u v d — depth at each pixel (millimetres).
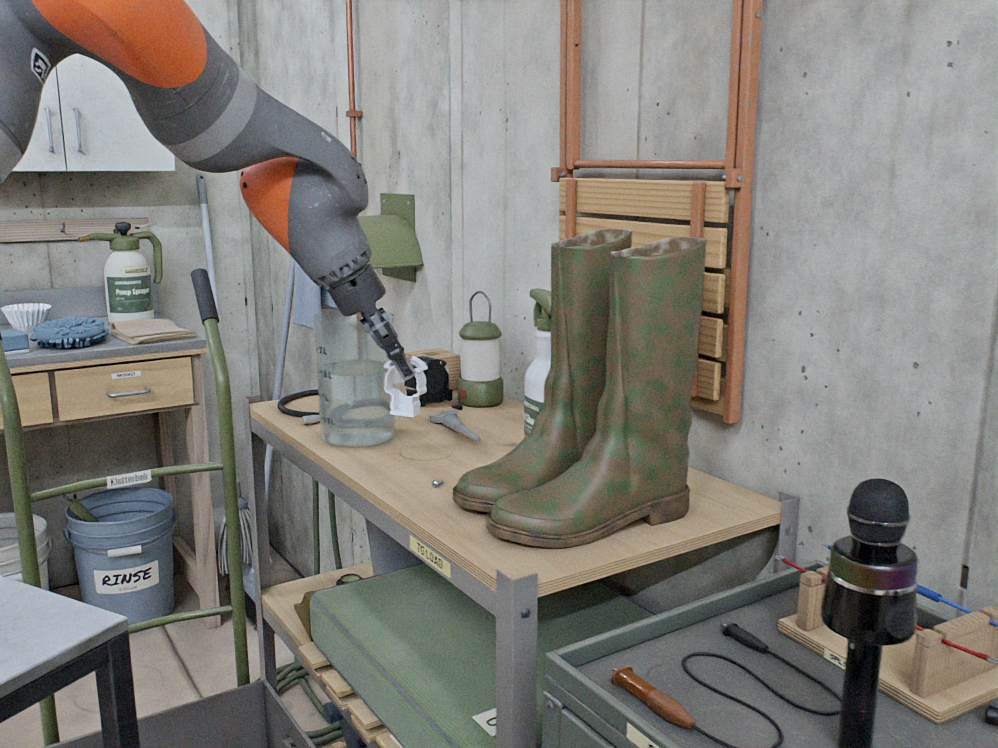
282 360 2756
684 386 1187
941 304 1064
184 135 1073
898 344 1118
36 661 915
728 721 884
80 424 2986
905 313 1105
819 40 1159
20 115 905
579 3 1499
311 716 2341
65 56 996
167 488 3072
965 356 1048
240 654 1703
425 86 2019
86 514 2655
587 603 1529
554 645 1395
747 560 1374
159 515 2747
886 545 775
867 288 1144
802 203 1211
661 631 1046
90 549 2678
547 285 1722
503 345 1878
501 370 1896
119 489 2926
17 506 1444
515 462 1276
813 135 1184
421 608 1509
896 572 765
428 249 2099
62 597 1050
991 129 992
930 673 893
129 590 2722
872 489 775
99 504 2892
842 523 1220
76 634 968
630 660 992
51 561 3019
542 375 1455
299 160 1225
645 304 1131
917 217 1076
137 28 925
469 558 1105
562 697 947
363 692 1397
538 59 1660
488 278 1895
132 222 2935
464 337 1769
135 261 2753
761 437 1321
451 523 1212
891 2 1071
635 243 1420
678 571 1508
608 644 1002
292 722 1593
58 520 3007
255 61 2917
